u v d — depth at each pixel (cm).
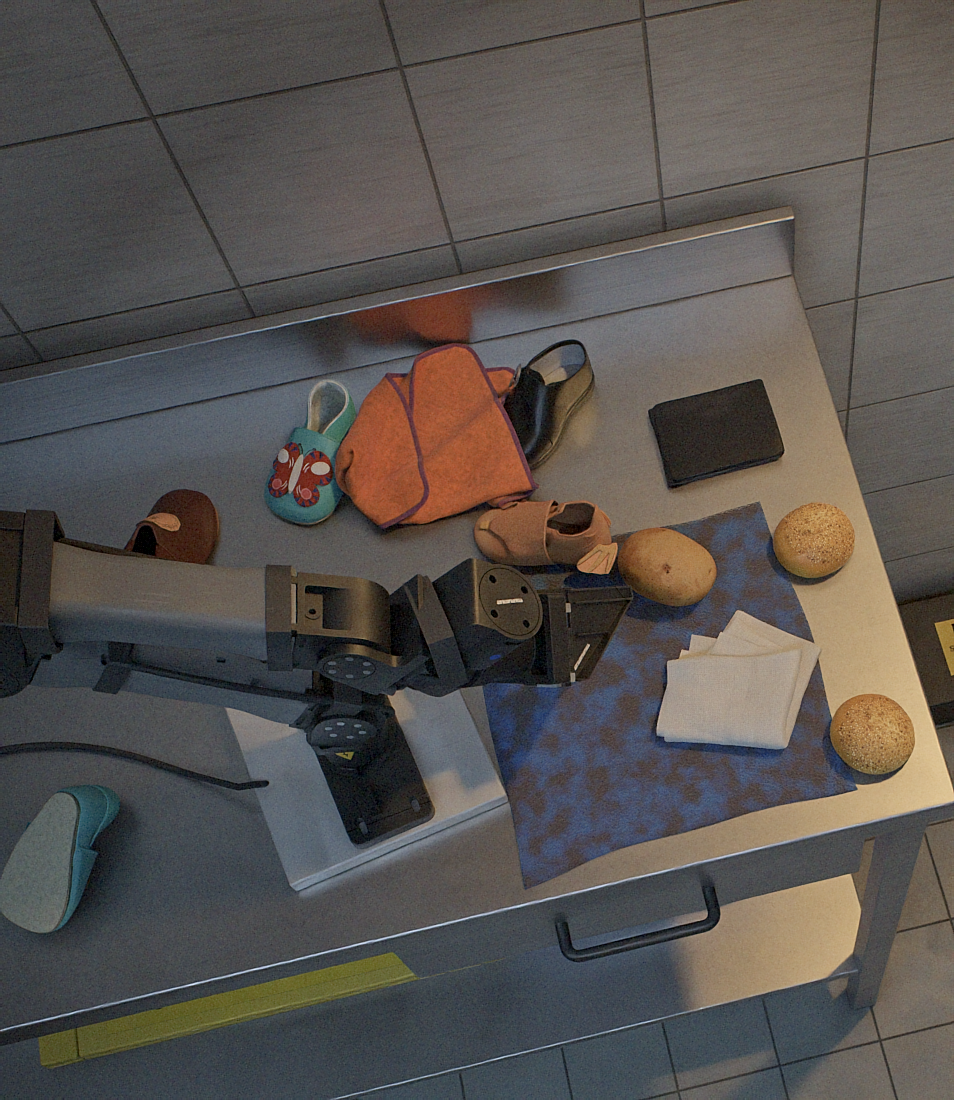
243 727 130.4
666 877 128.5
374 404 140.2
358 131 123.1
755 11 121.7
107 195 122.9
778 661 130.7
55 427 142.2
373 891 127.2
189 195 124.9
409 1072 191.4
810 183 141.3
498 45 118.7
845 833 129.4
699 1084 211.4
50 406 139.4
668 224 141.8
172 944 125.9
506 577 109.1
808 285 155.0
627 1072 212.1
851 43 127.1
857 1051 212.6
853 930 196.8
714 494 139.7
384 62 117.5
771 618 135.2
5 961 125.6
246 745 129.9
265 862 128.2
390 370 144.7
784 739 129.3
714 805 129.2
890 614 135.3
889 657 133.8
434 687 113.6
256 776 128.9
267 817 127.6
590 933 141.4
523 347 145.4
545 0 115.9
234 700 113.3
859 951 188.3
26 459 141.9
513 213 135.7
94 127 116.6
